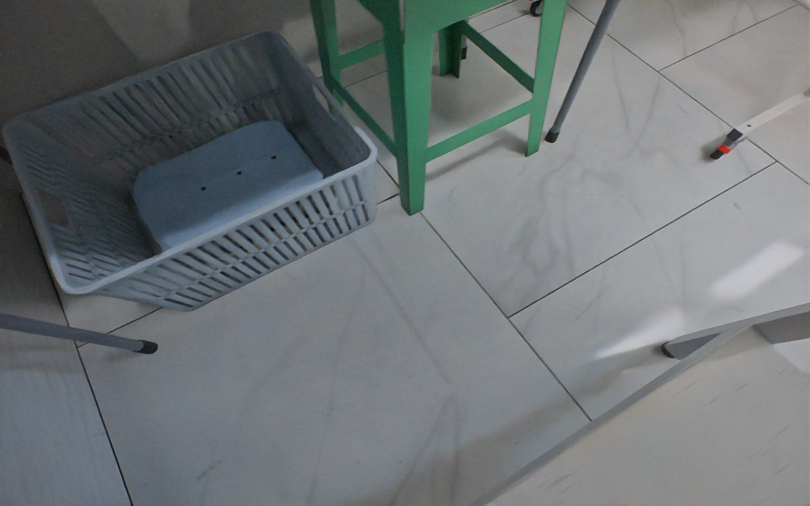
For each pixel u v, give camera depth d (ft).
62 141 2.348
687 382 1.601
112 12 2.258
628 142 3.040
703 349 1.753
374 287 2.571
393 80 1.847
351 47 3.245
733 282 2.574
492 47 2.630
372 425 2.238
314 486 2.117
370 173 2.152
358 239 2.712
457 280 2.588
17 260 2.439
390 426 2.235
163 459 2.174
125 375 2.355
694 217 2.771
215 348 2.417
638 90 3.257
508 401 2.286
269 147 2.578
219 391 2.315
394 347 2.415
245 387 2.324
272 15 2.713
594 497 1.440
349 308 2.515
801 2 2.544
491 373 2.350
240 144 2.592
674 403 1.569
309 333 2.452
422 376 2.345
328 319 2.487
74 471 1.914
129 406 2.285
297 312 2.506
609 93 3.246
